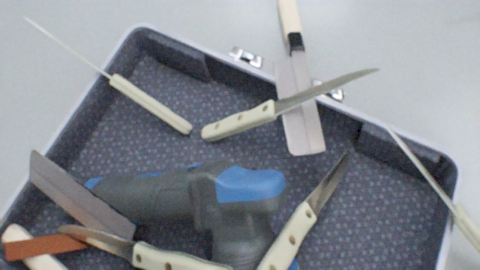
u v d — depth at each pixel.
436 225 0.437
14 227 0.445
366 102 0.537
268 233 0.388
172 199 0.396
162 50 0.548
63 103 0.570
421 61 0.560
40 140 0.546
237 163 0.506
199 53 0.522
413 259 0.442
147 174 0.432
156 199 0.402
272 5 0.624
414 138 0.443
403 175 0.485
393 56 0.567
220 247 0.376
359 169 0.492
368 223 0.463
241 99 0.547
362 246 0.452
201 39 0.604
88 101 0.506
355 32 0.590
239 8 0.626
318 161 0.500
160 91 0.562
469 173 0.485
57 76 0.591
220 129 0.496
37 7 0.656
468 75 0.545
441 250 0.389
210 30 0.610
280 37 0.596
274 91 0.506
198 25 0.616
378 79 0.552
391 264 0.442
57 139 0.477
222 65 0.520
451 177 0.439
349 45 0.580
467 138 0.505
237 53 0.514
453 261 0.442
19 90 0.585
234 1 0.633
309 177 0.492
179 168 0.509
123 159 0.520
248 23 0.611
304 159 0.502
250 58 0.512
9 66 0.606
